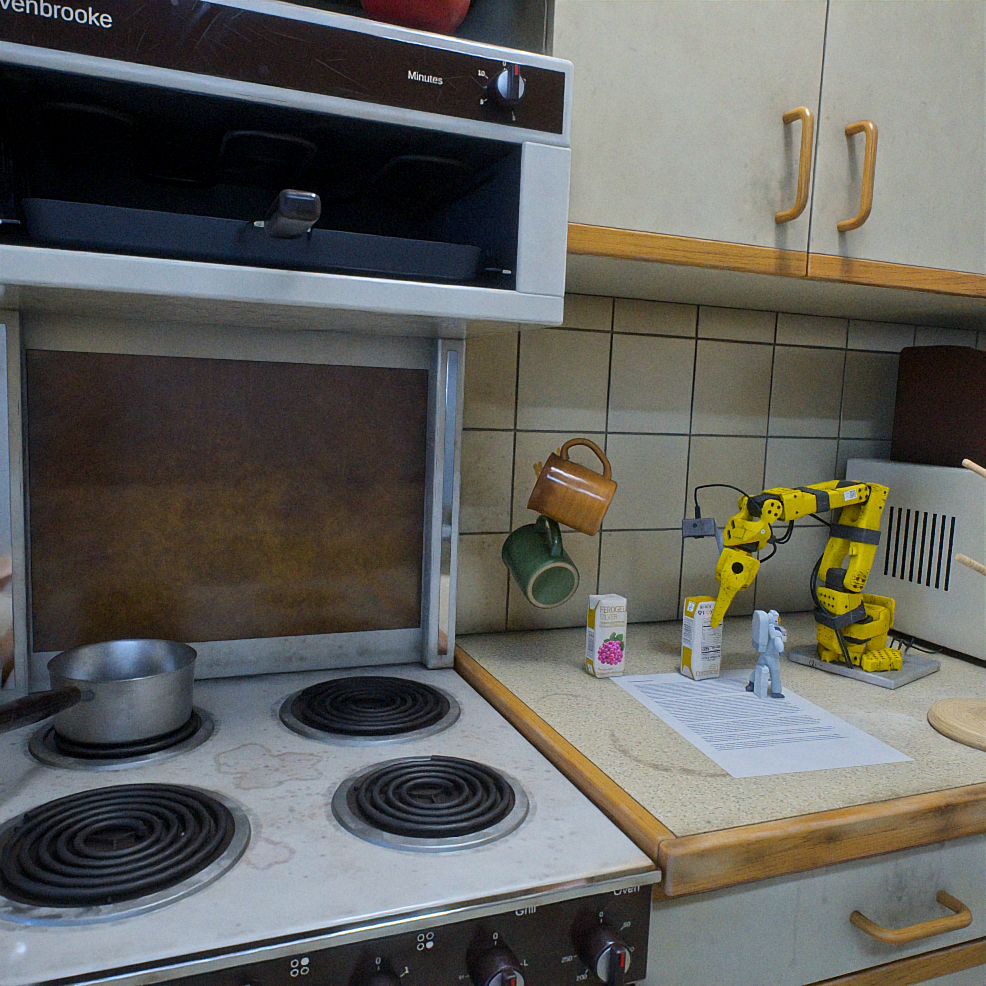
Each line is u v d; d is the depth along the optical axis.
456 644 1.215
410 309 0.779
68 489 0.982
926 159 1.063
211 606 1.056
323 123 0.759
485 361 1.214
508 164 0.831
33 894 0.607
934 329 1.516
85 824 0.692
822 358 1.433
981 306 1.221
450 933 0.618
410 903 0.617
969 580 1.213
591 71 0.887
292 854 0.675
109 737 0.828
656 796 0.767
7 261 0.658
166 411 1.010
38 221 0.693
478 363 1.211
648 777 0.806
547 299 0.827
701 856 0.684
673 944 0.736
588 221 0.906
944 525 1.251
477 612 1.258
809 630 1.366
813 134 0.947
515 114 0.791
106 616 1.013
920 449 1.344
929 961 0.857
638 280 1.100
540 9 0.892
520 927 0.639
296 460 1.073
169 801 0.731
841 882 0.801
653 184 0.929
